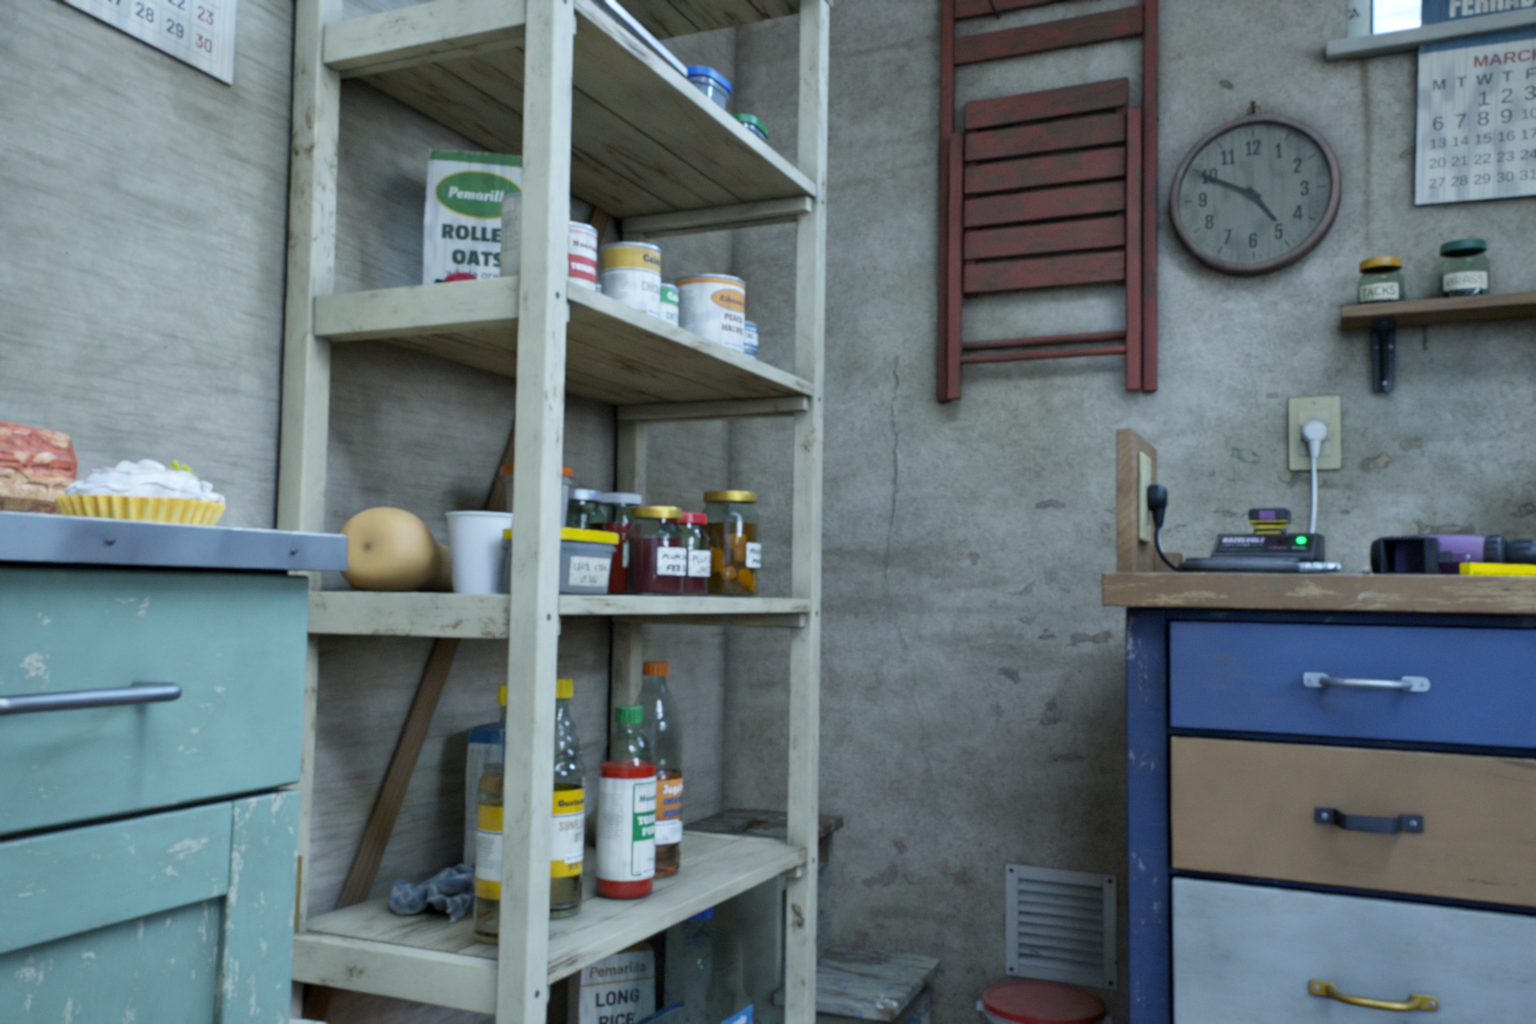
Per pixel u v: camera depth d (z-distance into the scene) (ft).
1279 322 6.878
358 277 5.123
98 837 2.403
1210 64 7.121
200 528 2.546
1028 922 7.221
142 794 2.489
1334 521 6.701
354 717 5.070
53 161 3.933
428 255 5.049
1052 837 7.183
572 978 6.142
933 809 7.473
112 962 2.459
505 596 4.258
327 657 4.939
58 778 2.331
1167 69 7.215
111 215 4.110
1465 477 6.471
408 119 5.414
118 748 2.442
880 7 7.962
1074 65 7.434
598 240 6.728
